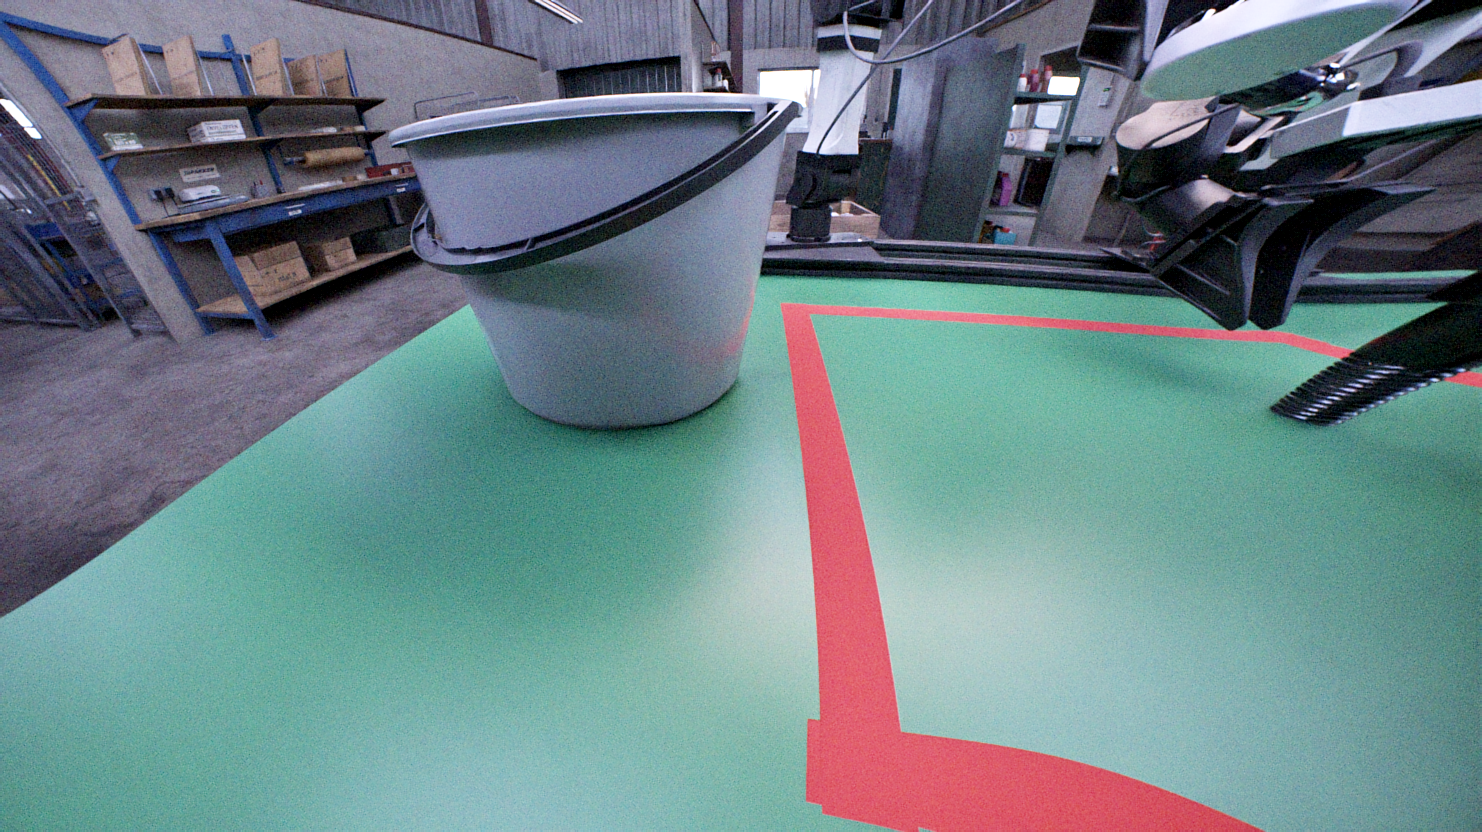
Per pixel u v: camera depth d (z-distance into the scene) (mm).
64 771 134
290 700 156
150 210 2201
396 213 4211
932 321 464
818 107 542
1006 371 359
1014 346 399
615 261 231
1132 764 118
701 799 124
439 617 196
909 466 267
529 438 324
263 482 290
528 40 6256
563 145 191
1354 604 156
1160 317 438
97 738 141
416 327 2392
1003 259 650
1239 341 371
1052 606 169
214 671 165
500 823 119
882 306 512
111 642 175
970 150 2238
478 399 379
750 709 151
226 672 165
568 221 216
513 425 340
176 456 1398
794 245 648
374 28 3499
